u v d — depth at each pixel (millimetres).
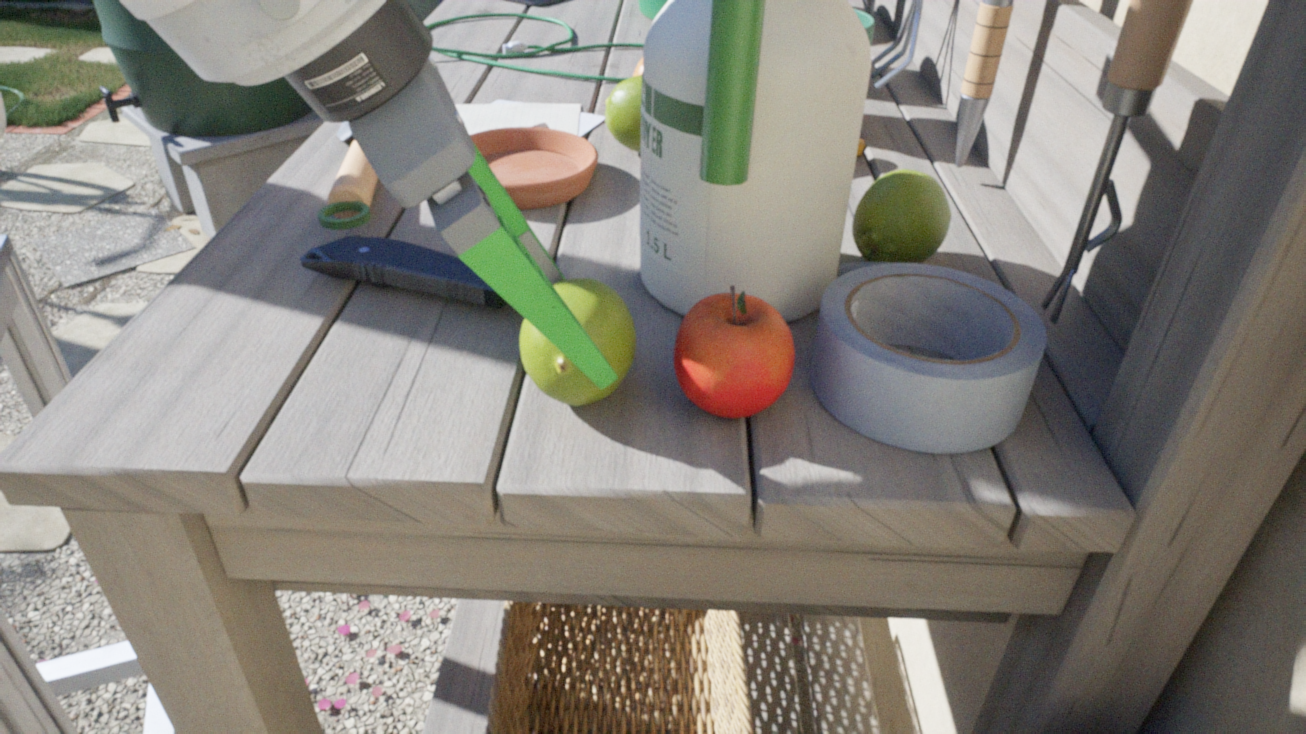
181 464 405
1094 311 531
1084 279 541
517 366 475
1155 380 386
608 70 914
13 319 878
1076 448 425
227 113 2266
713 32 388
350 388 455
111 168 2873
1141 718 483
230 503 409
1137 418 399
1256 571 424
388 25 297
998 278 572
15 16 4338
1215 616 454
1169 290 378
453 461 410
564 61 938
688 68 434
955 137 770
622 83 692
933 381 396
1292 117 306
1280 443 368
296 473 401
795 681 989
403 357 479
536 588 469
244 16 255
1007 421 420
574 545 448
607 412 442
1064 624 463
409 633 1385
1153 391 387
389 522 445
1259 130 323
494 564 459
